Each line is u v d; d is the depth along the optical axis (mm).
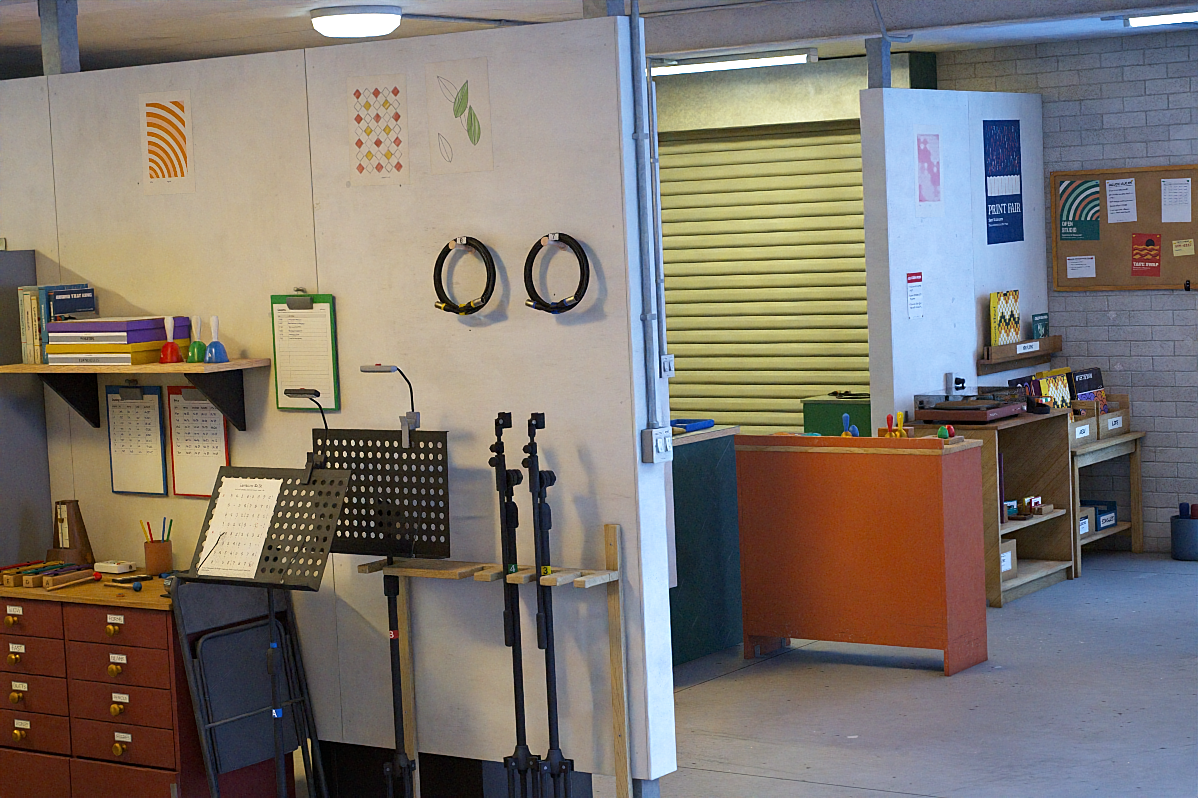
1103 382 11512
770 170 12409
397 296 6287
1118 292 11424
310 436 6515
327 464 6490
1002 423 10101
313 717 6585
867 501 8822
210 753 6241
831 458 8894
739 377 12640
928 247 10544
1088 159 11449
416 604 6350
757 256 12504
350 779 6719
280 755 6135
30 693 6610
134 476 6910
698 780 7290
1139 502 11390
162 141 6736
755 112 12159
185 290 6740
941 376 10664
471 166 6101
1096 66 11380
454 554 6258
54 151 6999
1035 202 11510
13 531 7026
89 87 6888
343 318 6405
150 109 6752
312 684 6599
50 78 6979
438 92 6141
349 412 6424
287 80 6441
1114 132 11359
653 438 5874
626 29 5830
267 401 6596
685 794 7124
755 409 12604
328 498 6023
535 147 5979
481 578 5994
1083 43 11408
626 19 5830
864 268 12143
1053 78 11514
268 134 6500
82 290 6859
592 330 5930
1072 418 11081
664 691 6000
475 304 6044
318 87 6379
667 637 6009
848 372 12260
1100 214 11426
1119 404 11400
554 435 6030
